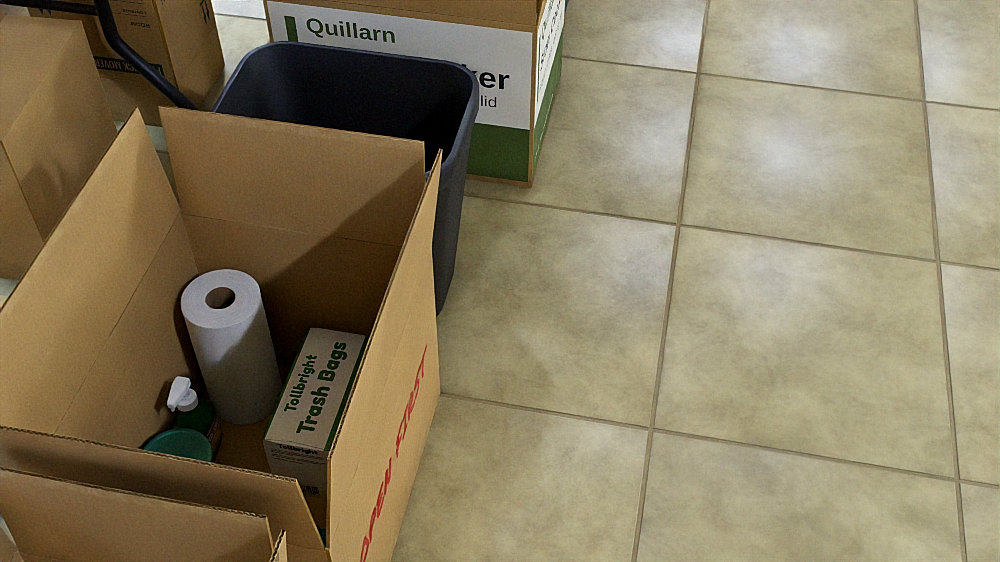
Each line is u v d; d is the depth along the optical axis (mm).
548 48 1995
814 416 1717
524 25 1802
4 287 1895
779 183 2074
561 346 1810
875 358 1794
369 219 1489
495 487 1631
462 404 1732
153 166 1470
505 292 1889
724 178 2083
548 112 2151
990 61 2327
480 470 1651
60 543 1177
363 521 1343
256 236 1556
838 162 2113
